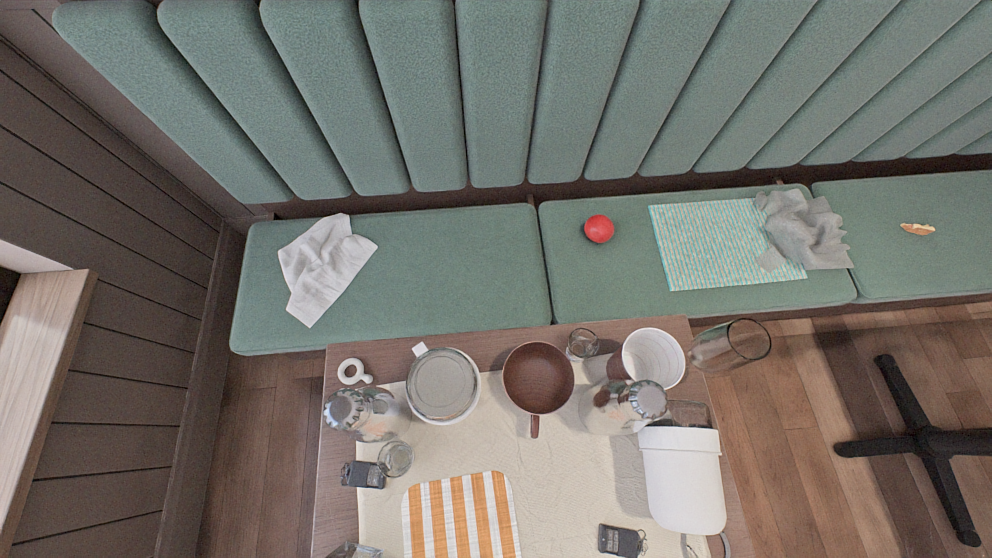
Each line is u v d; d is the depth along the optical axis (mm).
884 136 1047
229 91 729
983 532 1219
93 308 946
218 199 1351
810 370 1405
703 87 821
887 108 930
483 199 1261
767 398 1367
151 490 1067
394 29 648
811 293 1027
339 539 566
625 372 555
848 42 749
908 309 1497
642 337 599
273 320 987
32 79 852
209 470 1268
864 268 1056
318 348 996
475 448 612
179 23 613
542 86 796
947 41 773
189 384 1230
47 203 863
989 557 1194
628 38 730
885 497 1254
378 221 1099
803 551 1196
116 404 985
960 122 1013
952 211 1127
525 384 638
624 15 660
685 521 470
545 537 567
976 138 1075
